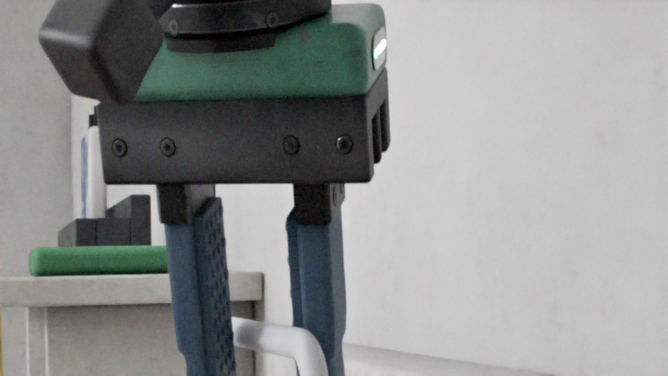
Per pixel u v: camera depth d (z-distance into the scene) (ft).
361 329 2.312
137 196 3.772
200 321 1.069
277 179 0.991
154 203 5.078
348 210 2.391
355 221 2.346
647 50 1.305
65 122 10.021
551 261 1.537
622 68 1.359
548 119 1.543
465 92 1.811
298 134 0.977
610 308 1.388
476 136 1.771
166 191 1.039
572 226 1.481
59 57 0.803
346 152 0.971
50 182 9.950
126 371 3.097
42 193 9.923
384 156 2.177
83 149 4.470
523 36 1.613
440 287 1.914
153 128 1.004
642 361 1.317
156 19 0.830
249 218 3.270
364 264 2.293
